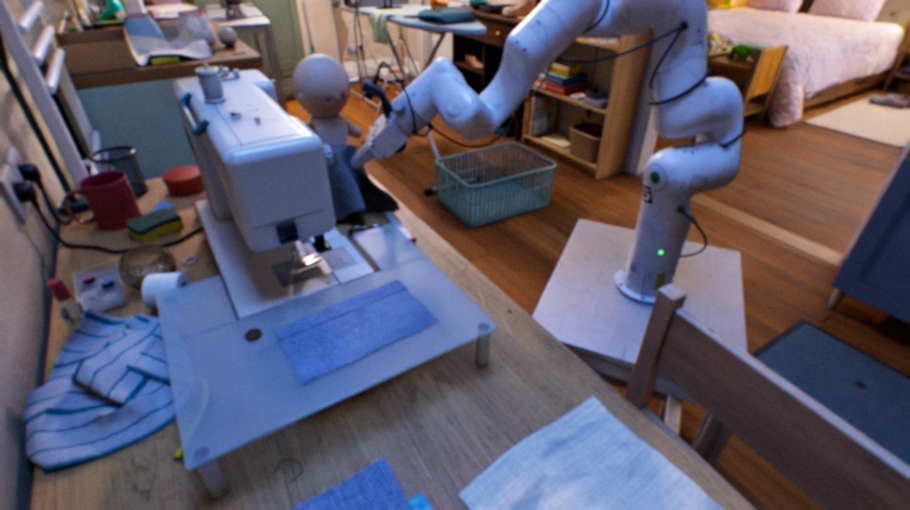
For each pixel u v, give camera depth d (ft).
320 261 2.444
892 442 4.632
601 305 3.172
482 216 8.337
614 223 8.165
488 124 2.913
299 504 1.653
